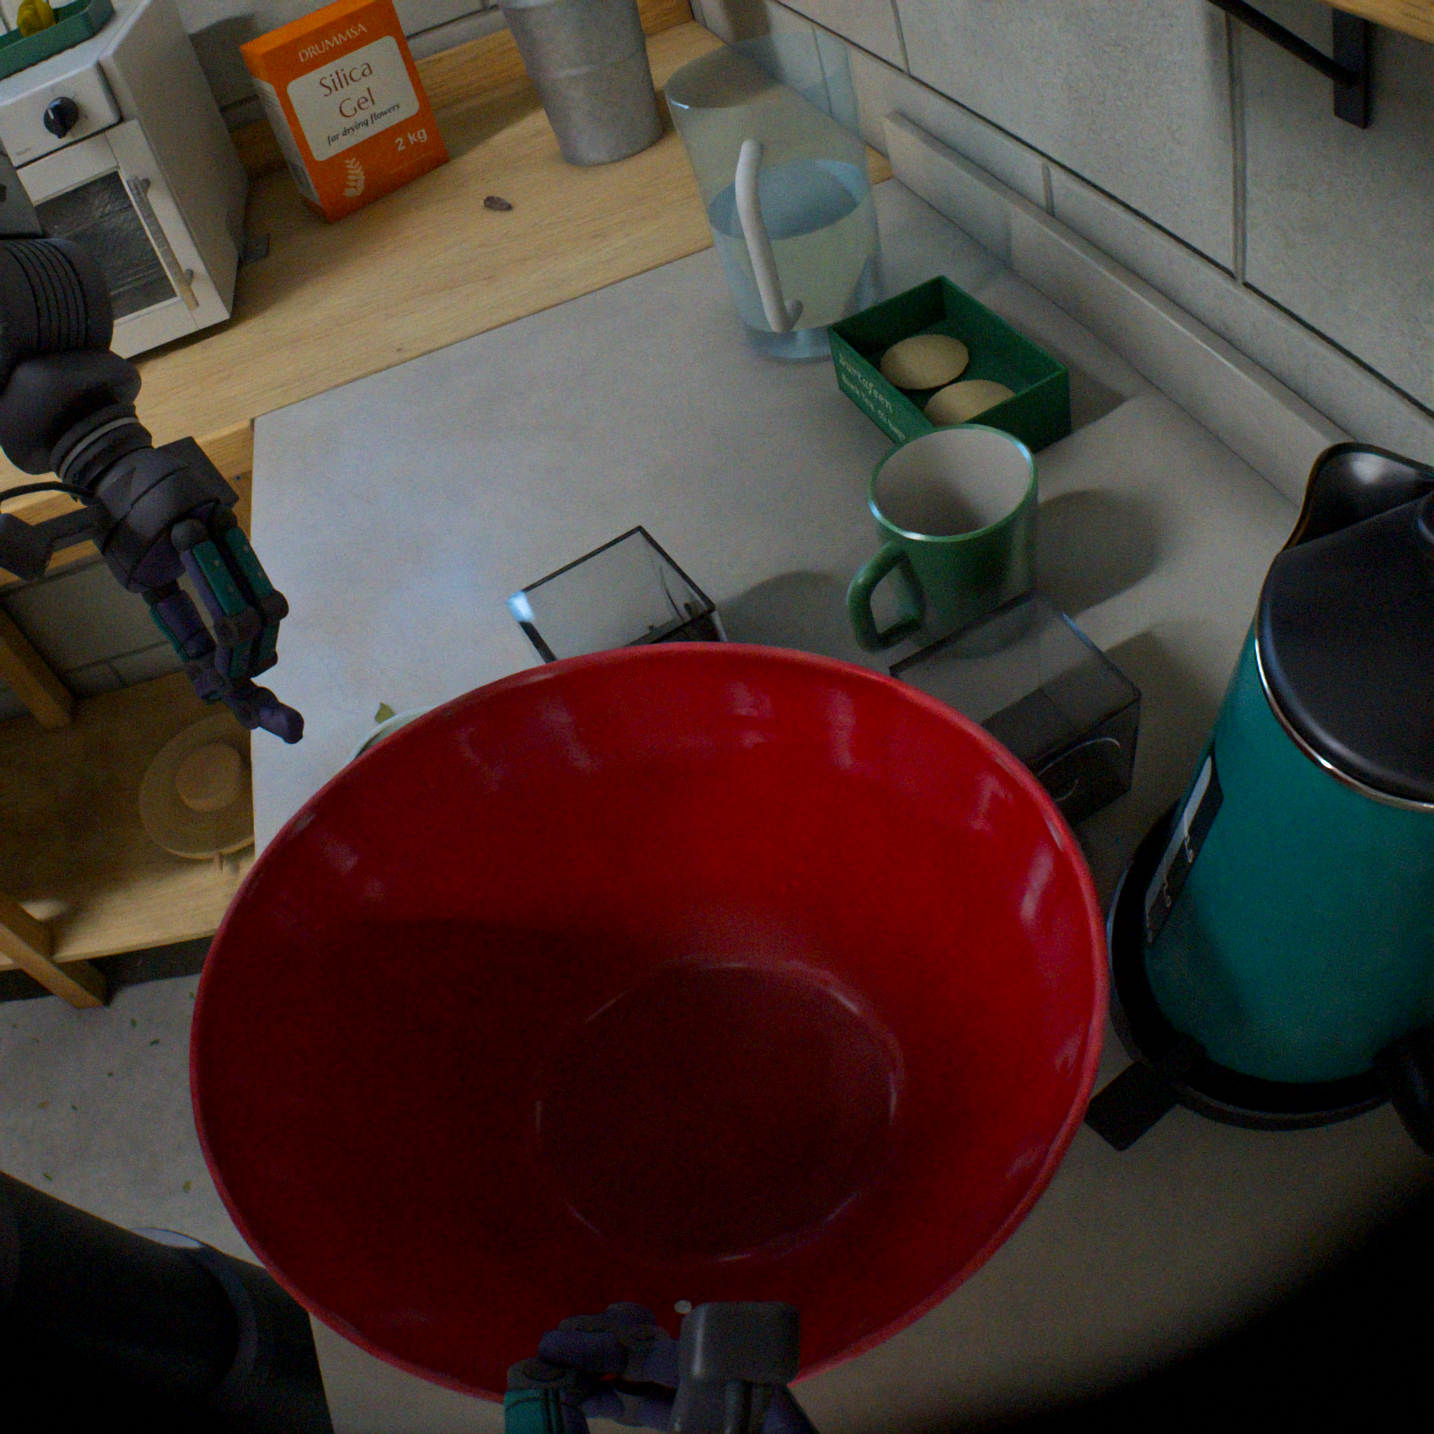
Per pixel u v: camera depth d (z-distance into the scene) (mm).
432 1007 365
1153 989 305
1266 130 483
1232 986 254
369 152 1238
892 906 367
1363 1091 240
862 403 705
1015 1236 257
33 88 927
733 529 652
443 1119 330
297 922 341
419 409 858
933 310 741
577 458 753
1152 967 305
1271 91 469
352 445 838
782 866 399
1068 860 270
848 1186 294
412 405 865
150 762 1545
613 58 1113
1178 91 546
